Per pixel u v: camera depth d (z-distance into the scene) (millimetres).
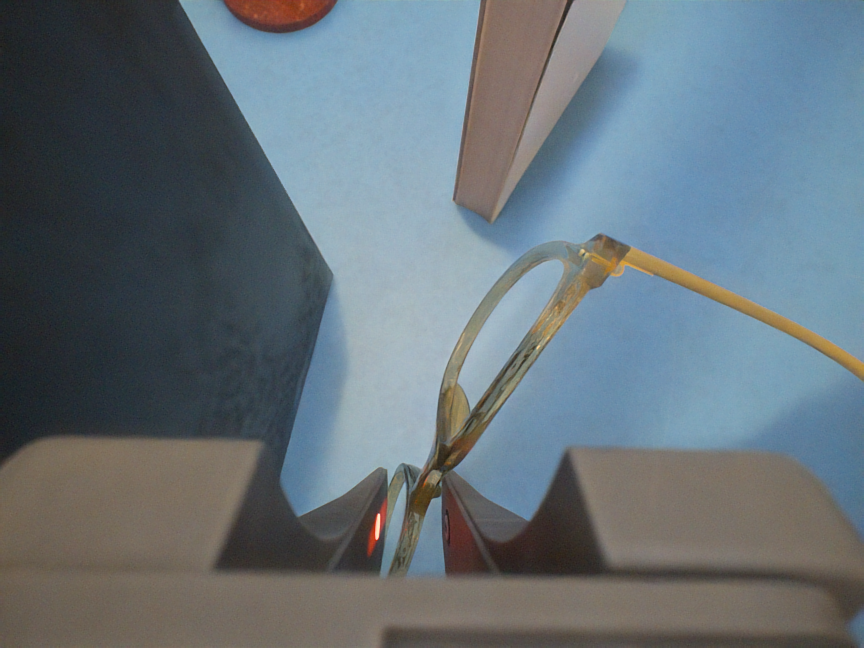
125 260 107
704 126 313
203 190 131
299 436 280
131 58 96
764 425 282
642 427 282
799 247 300
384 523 142
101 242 98
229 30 323
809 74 320
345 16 325
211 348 156
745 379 286
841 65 321
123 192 101
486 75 191
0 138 73
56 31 78
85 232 94
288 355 240
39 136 80
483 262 297
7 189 76
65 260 90
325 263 270
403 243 299
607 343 290
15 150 76
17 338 84
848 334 291
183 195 123
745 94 317
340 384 285
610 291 295
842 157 310
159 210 115
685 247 300
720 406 284
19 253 81
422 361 287
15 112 75
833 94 317
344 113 313
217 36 322
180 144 117
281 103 314
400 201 304
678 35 324
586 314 292
